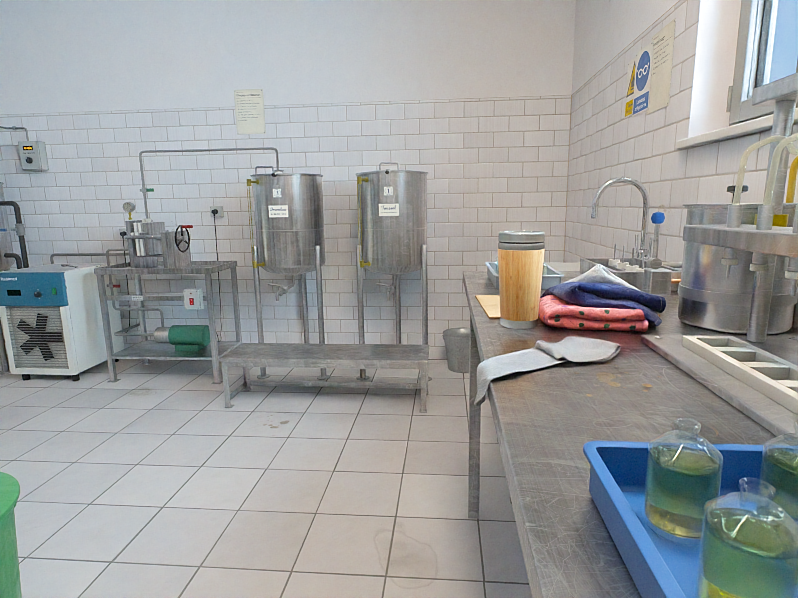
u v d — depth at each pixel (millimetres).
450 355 3373
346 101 3386
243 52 3385
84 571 1574
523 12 3186
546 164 3349
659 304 901
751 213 805
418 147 3402
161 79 3468
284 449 2346
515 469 427
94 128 3577
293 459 2252
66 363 3264
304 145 3467
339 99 3388
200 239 3664
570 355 714
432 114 3353
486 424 2579
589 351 742
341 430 2536
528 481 408
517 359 720
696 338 726
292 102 3419
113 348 3645
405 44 3285
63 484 2075
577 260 3100
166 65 3447
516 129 3324
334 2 3274
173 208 3636
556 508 372
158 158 3576
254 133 3477
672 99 1800
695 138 1583
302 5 3295
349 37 3307
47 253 3791
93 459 2281
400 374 3362
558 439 480
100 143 3594
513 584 1493
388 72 3327
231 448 2364
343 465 2194
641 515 355
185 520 1824
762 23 1507
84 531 1770
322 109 3410
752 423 508
